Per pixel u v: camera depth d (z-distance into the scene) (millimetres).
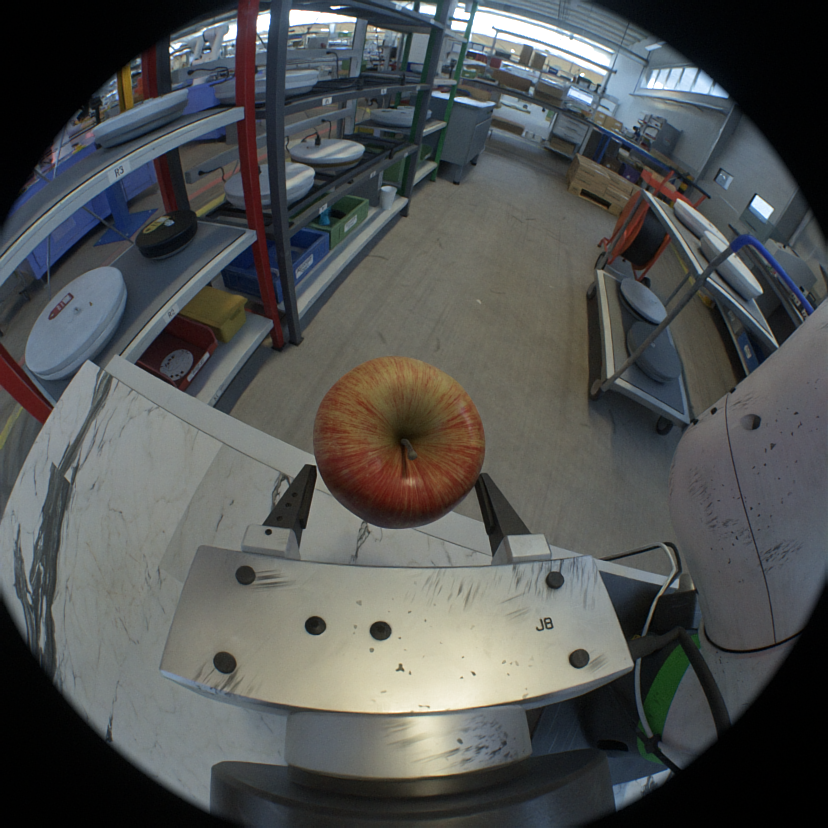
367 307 1470
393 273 1622
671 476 154
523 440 1251
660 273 2418
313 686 60
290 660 64
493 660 70
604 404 1419
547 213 2442
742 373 1970
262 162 2311
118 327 570
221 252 737
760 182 1496
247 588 79
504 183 2652
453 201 2200
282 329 1339
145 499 263
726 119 1628
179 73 419
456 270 1719
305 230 1313
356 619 77
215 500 281
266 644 66
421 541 297
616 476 1235
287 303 1115
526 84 3109
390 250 1726
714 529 106
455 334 1468
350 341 1357
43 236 228
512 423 1281
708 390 1687
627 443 1331
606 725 163
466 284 1668
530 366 1448
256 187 698
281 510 118
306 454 324
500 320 1568
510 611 83
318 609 78
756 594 76
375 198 1664
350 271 1585
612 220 2836
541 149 4111
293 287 1075
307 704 55
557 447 1259
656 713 127
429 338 1431
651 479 1256
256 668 60
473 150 2225
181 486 280
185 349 1000
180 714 164
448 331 1470
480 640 75
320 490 309
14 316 1114
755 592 76
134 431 294
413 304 1524
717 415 124
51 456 248
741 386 114
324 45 5559
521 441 1247
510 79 3122
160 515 260
